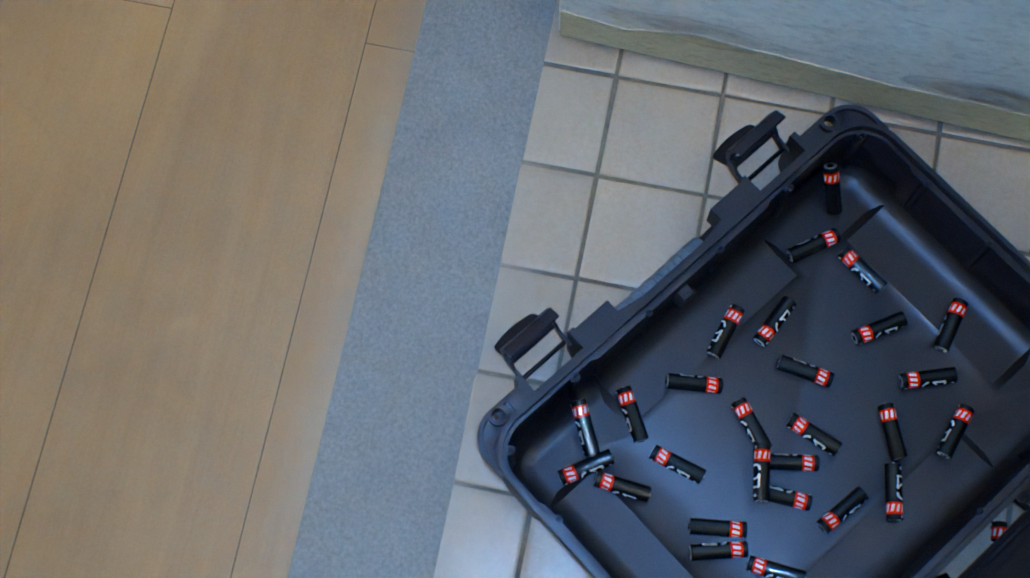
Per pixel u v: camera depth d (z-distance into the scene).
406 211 1.223
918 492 1.147
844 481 1.156
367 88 1.259
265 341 1.196
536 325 1.087
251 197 1.231
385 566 1.141
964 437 1.162
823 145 1.144
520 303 1.204
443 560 1.146
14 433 1.176
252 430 1.175
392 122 1.250
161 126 1.250
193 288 1.209
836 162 1.213
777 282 1.196
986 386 1.174
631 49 1.250
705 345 1.182
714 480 1.157
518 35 1.268
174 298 1.207
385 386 1.181
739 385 1.178
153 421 1.178
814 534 1.144
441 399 1.178
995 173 1.233
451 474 1.164
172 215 1.227
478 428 1.087
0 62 1.268
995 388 1.174
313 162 1.240
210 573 1.144
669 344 1.182
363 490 1.158
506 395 1.094
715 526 1.133
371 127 1.248
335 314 1.202
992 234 1.125
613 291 1.206
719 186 1.231
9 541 1.152
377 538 1.147
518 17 1.273
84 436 1.175
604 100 1.254
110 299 1.207
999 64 1.114
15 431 1.177
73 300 1.207
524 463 1.159
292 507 1.158
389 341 1.192
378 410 1.176
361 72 1.263
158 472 1.166
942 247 1.191
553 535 1.150
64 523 1.156
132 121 1.252
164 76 1.263
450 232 1.218
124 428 1.177
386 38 1.272
